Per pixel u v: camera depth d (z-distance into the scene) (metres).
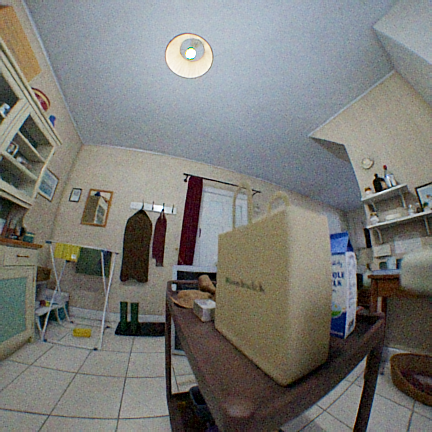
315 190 3.300
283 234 0.190
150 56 0.928
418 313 0.532
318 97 1.210
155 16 0.605
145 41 0.787
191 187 2.165
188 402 0.502
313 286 0.176
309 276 0.177
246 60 0.985
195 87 1.293
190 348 0.205
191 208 2.103
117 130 1.805
